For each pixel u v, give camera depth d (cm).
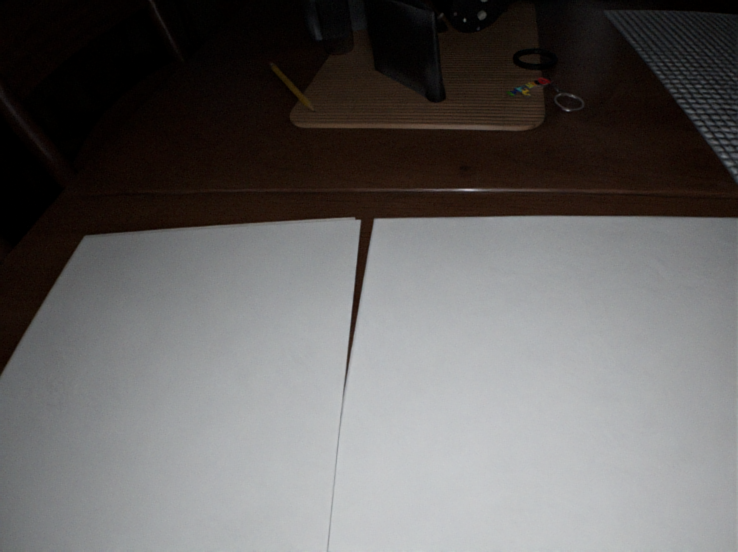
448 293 28.7
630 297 26.6
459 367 25.1
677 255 28.2
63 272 34.7
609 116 40.0
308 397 24.4
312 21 59.3
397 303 28.7
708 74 43.7
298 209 36.5
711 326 24.4
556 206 32.8
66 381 27.2
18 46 44.4
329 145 42.4
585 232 30.7
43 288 34.3
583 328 25.6
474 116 41.8
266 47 62.4
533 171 35.9
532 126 39.8
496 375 24.5
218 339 27.9
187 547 19.9
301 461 22.1
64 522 21.1
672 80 43.4
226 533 20.2
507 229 31.8
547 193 34.0
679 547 17.6
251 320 28.6
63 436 24.5
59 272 35.4
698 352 23.6
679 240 29.1
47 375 27.7
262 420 23.8
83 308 31.3
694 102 40.1
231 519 20.6
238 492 21.4
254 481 21.7
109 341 28.9
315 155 41.5
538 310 26.9
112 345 28.7
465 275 29.5
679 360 23.4
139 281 32.4
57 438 24.5
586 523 19.0
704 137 36.4
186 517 20.8
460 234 32.1
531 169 36.1
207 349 27.5
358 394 24.8
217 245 33.9
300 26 66.6
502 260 30.0
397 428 23.2
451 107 43.4
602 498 19.5
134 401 25.6
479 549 18.9
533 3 62.1
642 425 21.5
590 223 31.2
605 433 21.5
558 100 42.8
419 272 30.2
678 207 31.2
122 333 29.2
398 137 41.7
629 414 21.9
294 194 37.9
